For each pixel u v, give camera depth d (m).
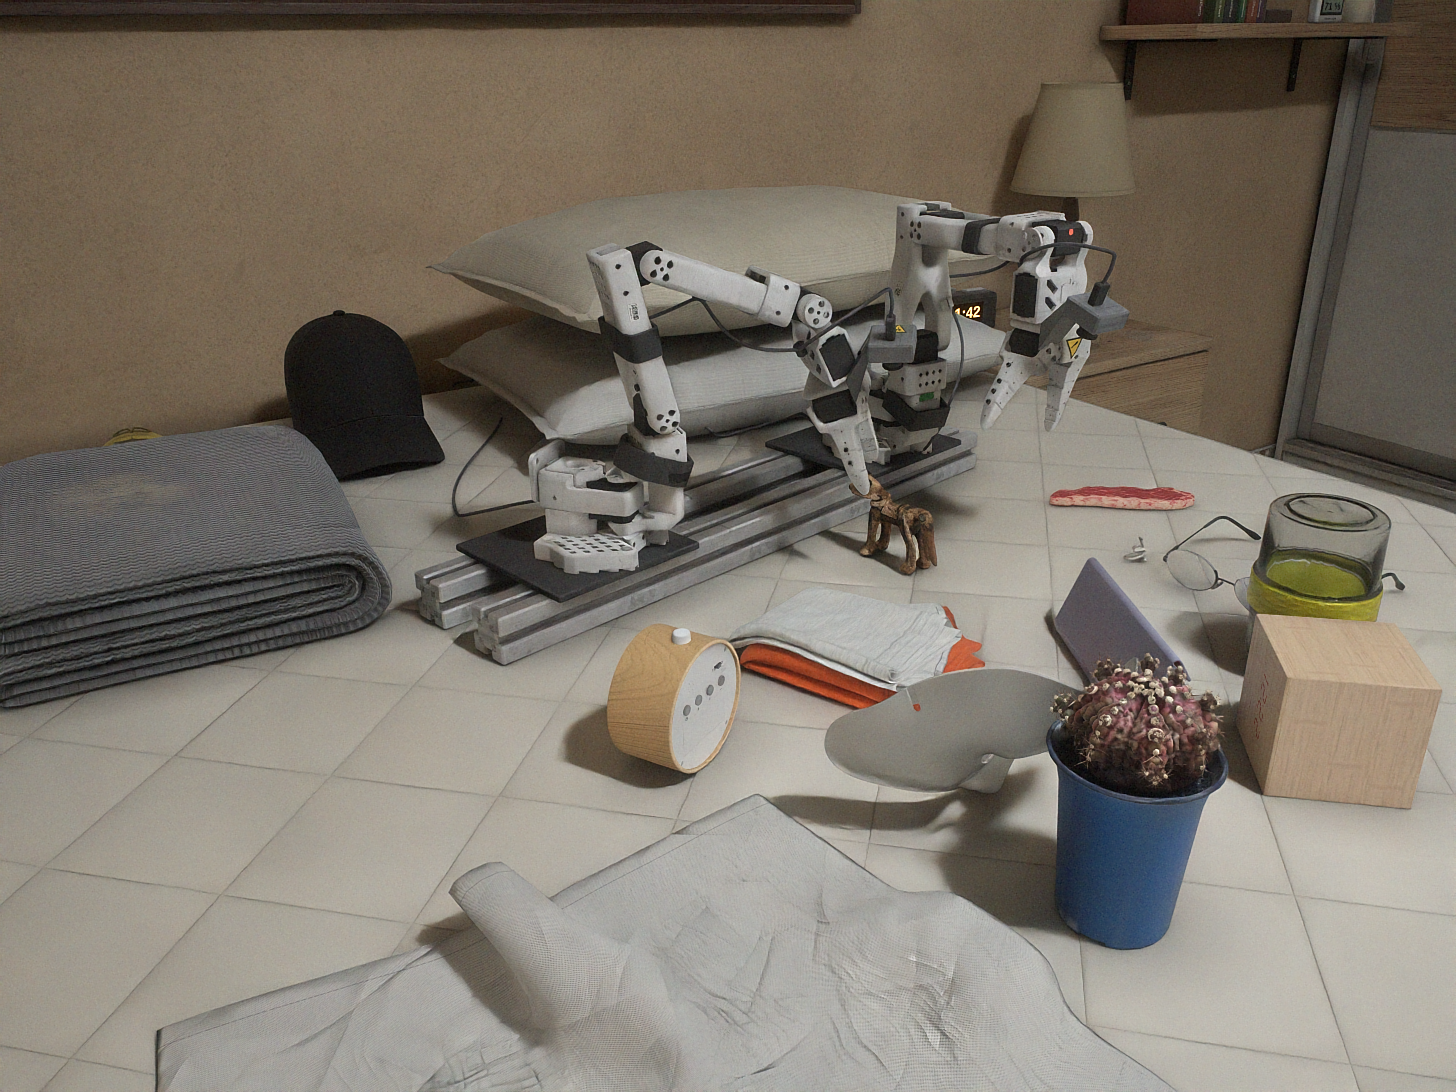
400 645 0.915
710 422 1.331
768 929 0.608
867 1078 0.520
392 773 0.753
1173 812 0.552
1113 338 1.961
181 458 1.074
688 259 0.903
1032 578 1.011
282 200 1.464
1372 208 2.578
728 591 0.996
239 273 1.465
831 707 0.820
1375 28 2.212
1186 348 1.926
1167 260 2.429
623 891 0.638
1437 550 1.052
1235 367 2.685
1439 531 1.092
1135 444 1.340
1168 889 0.582
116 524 0.926
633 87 1.666
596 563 0.919
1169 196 2.366
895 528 1.119
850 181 1.926
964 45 1.960
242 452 1.089
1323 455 2.757
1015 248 0.948
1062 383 0.990
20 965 0.599
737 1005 0.558
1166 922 0.599
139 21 1.320
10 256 1.327
